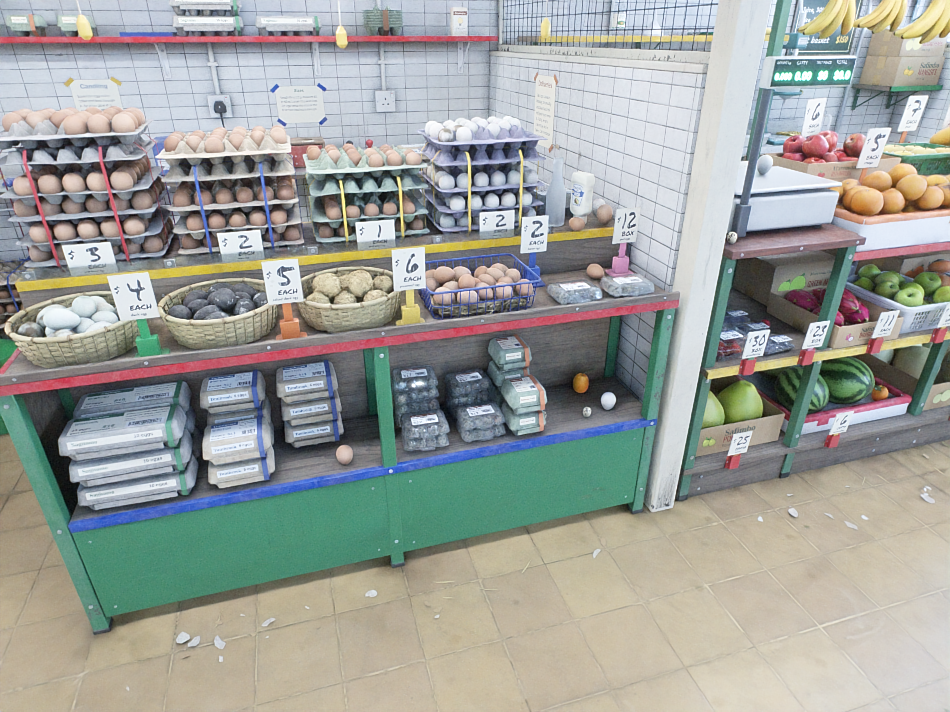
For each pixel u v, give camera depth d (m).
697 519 1.930
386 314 1.454
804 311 1.970
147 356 1.285
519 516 1.813
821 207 1.731
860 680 1.448
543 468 1.754
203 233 1.510
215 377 1.585
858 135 2.035
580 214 1.800
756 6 1.313
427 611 1.624
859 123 3.556
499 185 1.688
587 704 1.397
